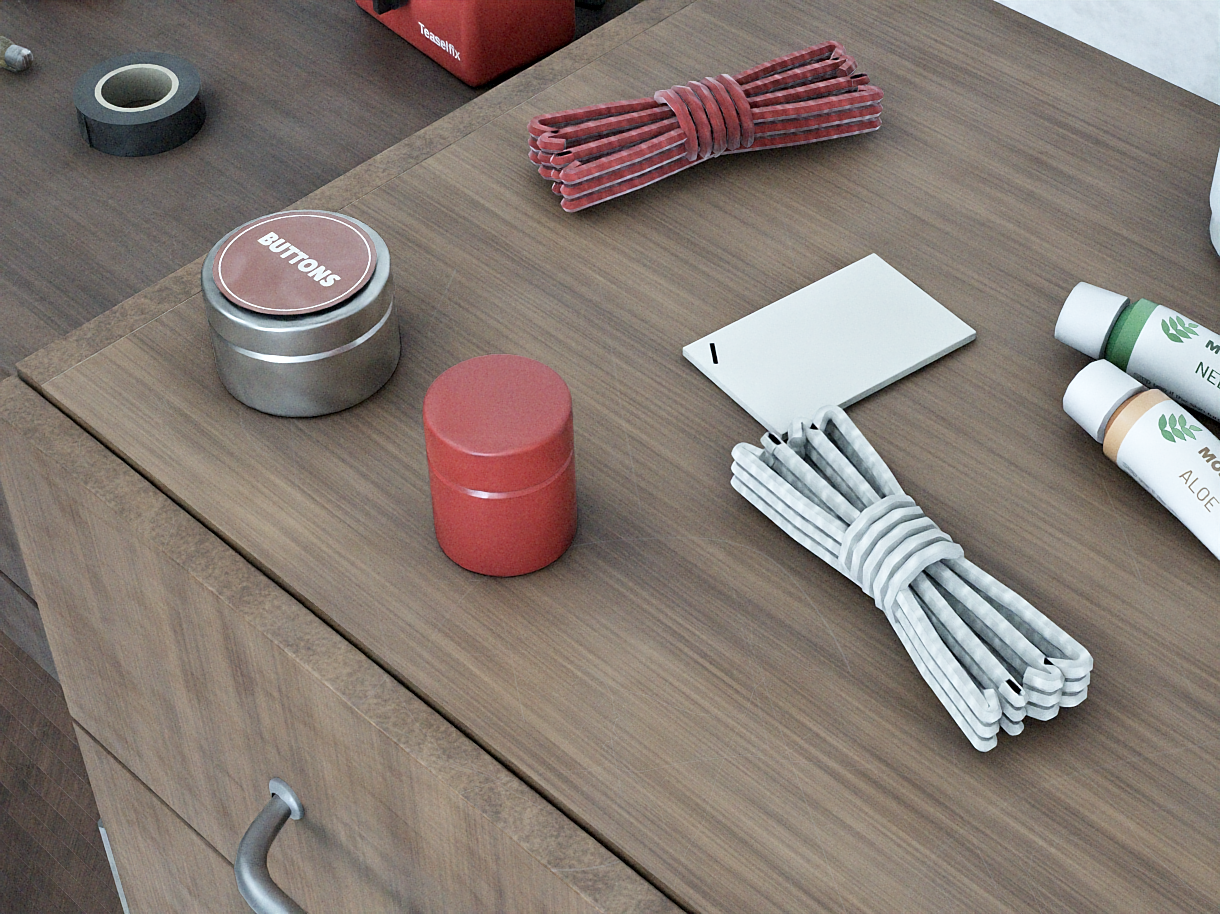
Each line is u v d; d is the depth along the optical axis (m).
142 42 1.150
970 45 0.990
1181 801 0.690
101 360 0.850
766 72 0.940
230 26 1.159
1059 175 0.921
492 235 0.900
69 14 1.170
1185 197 0.908
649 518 0.783
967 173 0.923
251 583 0.768
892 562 0.726
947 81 0.971
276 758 0.807
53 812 1.325
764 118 0.918
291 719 0.775
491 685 0.729
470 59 1.096
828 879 0.671
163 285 0.881
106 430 0.821
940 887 0.669
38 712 1.239
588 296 0.871
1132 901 0.664
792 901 0.666
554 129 0.911
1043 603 0.750
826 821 0.687
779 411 0.814
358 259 0.815
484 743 0.715
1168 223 0.896
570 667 0.734
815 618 0.747
